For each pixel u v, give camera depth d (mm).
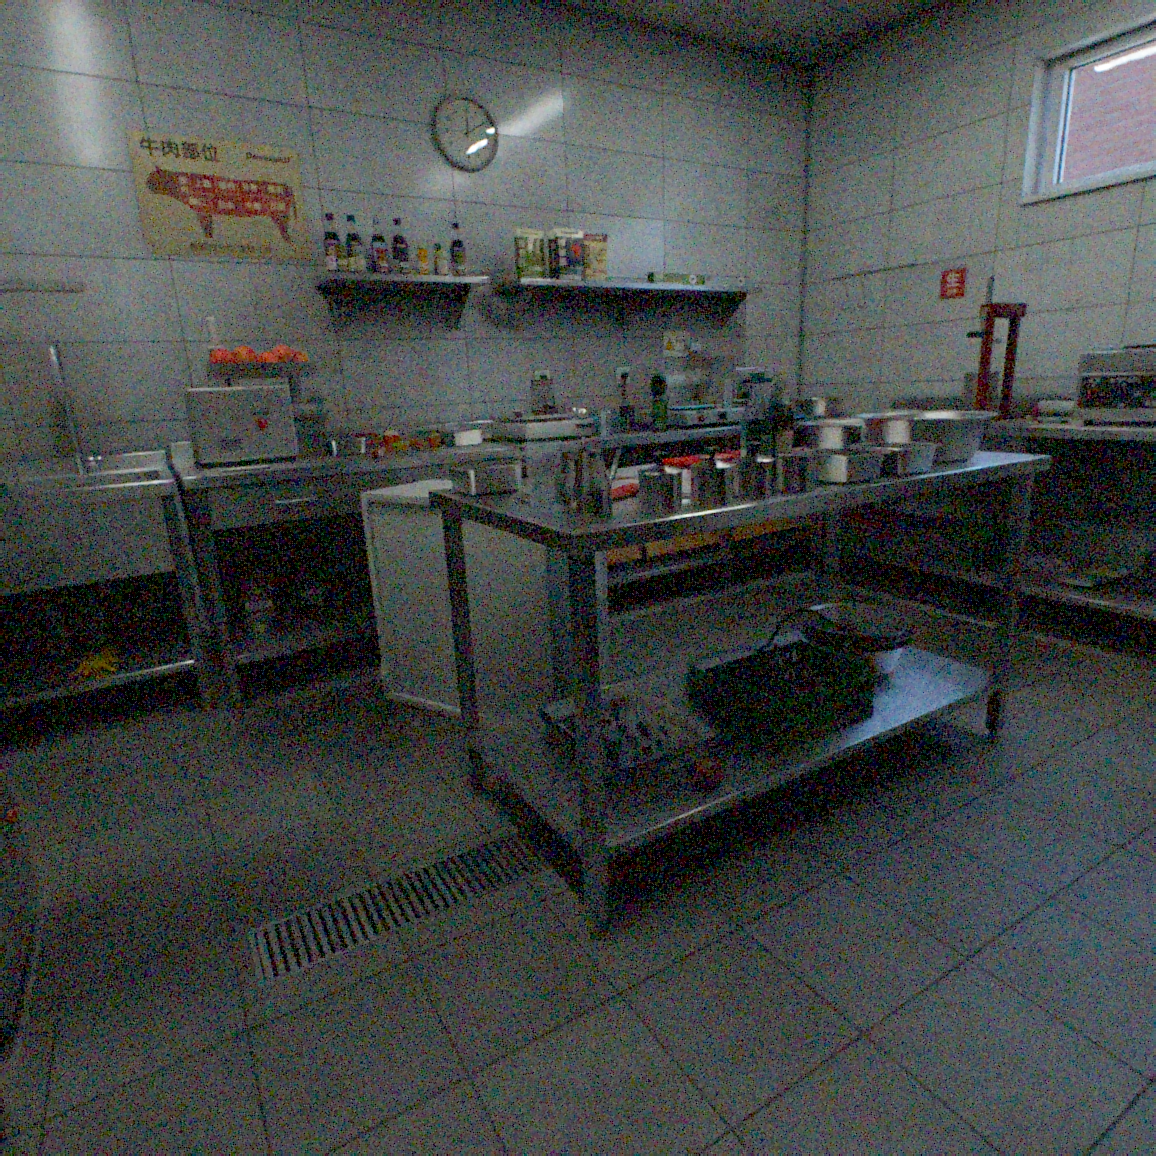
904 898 1540
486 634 2335
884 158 3888
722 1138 1073
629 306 3825
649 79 3671
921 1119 1086
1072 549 3418
